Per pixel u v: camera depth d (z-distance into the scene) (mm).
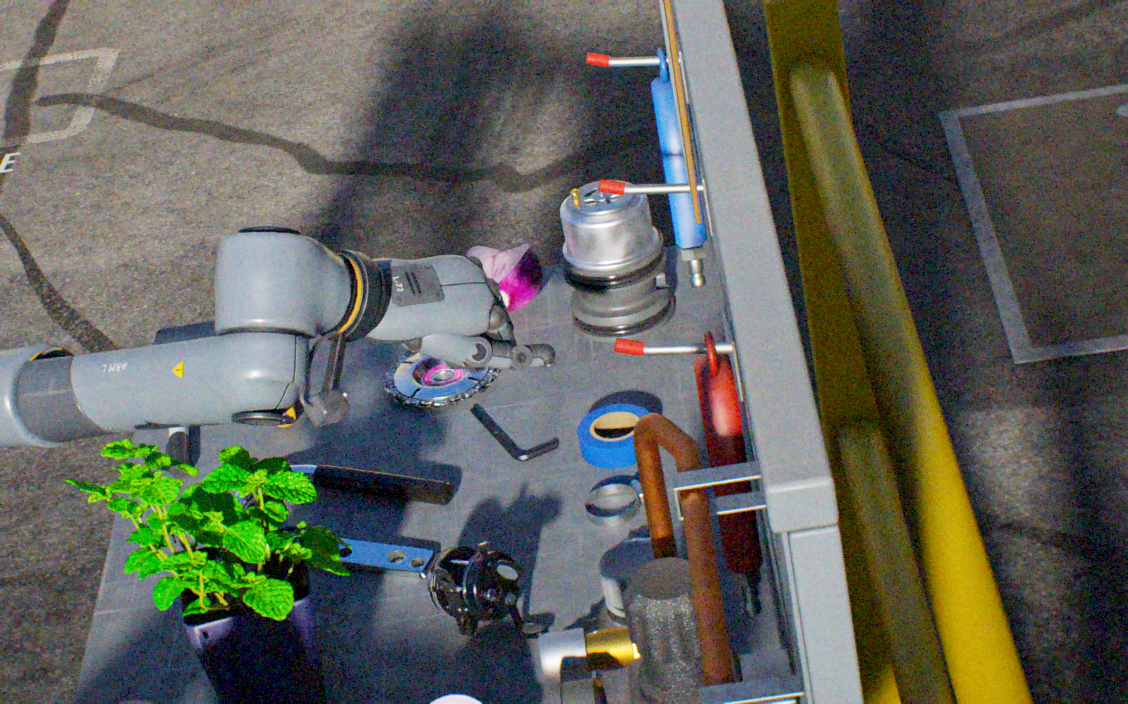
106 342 4014
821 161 2230
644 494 1175
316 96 4716
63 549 3501
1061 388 3362
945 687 2227
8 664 3278
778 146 4155
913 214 3862
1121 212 3733
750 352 969
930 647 2275
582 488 1877
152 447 1653
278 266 1636
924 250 3758
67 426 1764
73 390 1743
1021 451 3252
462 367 1788
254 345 1632
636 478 1874
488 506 1881
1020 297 3578
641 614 1120
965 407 3367
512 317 2126
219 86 4851
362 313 1689
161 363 1682
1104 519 3090
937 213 3850
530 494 1884
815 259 2526
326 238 4187
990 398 3374
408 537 1865
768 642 1671
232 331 1647
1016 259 3673
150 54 5069
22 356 1798
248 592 1554
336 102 4673
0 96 5030
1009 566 3042
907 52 4375
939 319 3577
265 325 1630
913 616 2311
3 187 4633
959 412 3360
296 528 1685
